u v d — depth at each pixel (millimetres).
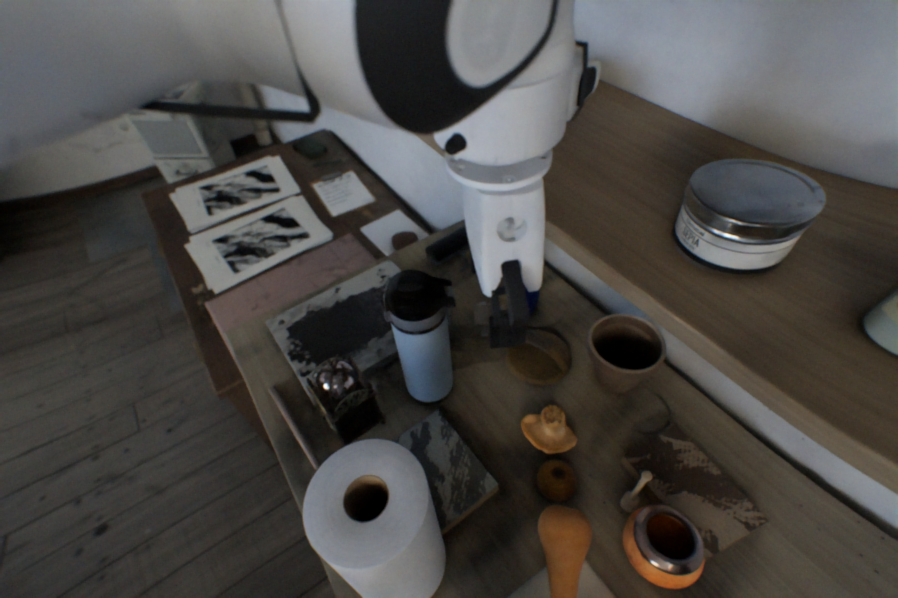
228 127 3013
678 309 396
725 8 516
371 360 836
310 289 1329
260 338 914
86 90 194
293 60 190
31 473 1715
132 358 2010
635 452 693
